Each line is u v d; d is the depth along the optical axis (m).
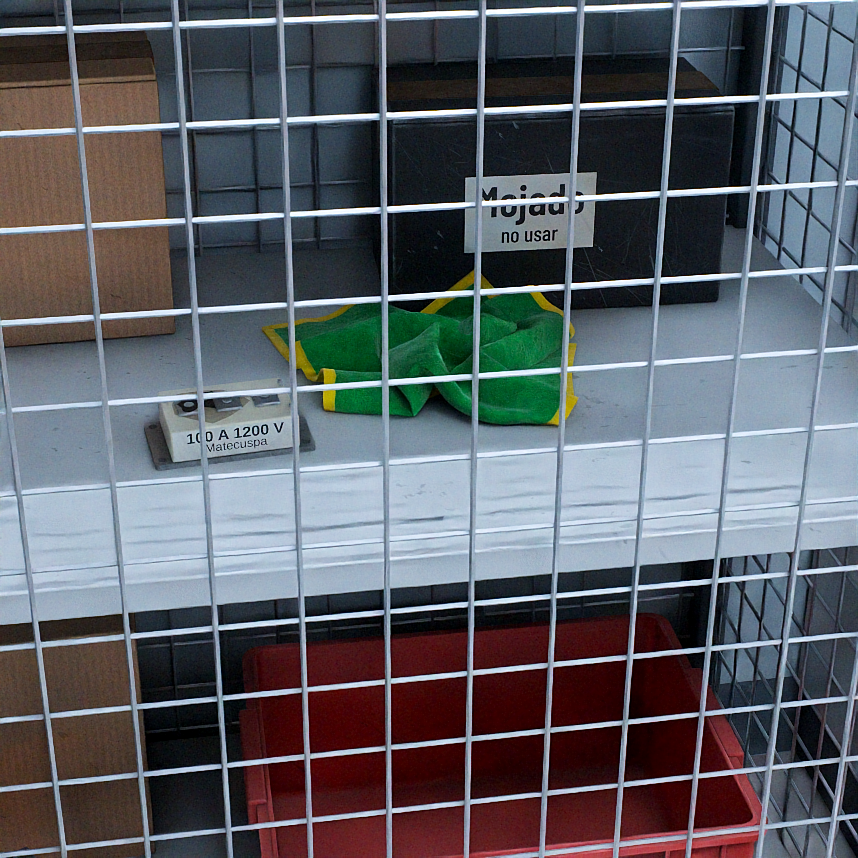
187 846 1.506
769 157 1.455
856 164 1.511
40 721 1.406
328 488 1.071
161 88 1.369
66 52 1.232
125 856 1.490
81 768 1.437
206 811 1.548
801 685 1.451
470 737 1.040
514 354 1.196
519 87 1.299
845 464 1.103
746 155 1.450
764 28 1.400
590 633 1.529
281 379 1.142
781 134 1.484
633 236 1.299
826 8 1.438
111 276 1.245
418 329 1.234
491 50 1.403
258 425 1.095
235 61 1.369
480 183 0.873
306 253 1.424
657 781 1.088
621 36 1.417
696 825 1.445
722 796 1.365
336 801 1.552
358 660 1.502
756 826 1.123
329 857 1.486
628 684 1.042
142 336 1.273
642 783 1.086
